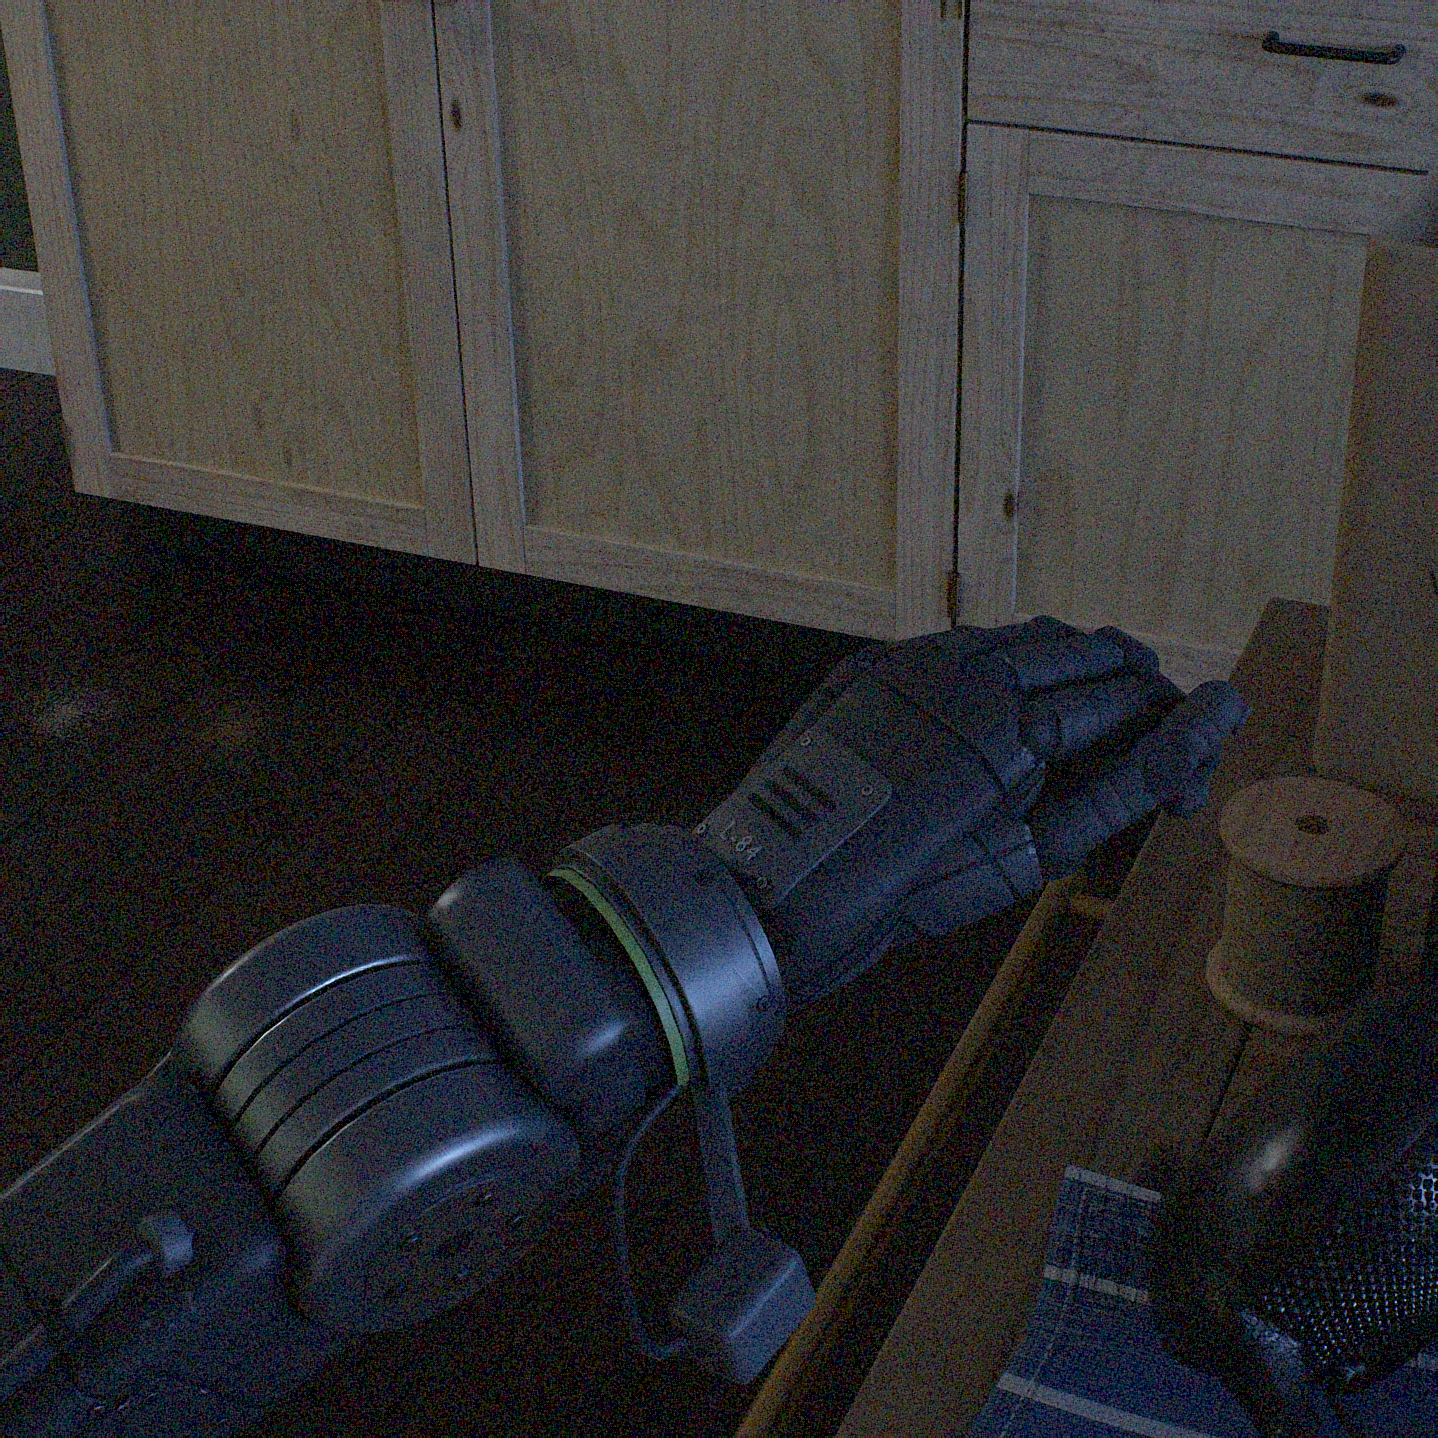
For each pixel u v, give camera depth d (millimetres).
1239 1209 581
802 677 2687
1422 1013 596
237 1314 481
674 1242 1910
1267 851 754
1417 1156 563
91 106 2637
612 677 2697
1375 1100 574
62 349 2810
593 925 515
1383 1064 581
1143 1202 704
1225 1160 594
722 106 2329
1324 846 756
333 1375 1792
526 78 2402
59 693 2697
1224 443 2281
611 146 2399
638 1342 478
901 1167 841
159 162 2635
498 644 2770
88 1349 471
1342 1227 564
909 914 533
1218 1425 629
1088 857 2365
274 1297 486
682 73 2330
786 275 2388
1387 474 838
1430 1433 623
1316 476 2259
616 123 2385
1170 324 2247
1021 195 2239
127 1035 2156
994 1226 701
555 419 2582
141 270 2716
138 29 2563
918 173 2271
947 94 2221
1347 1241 564
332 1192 472
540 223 2475
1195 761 538
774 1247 483
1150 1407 635
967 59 2218
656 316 2471
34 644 2799
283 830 2443
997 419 2359
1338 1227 563
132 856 2408
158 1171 486
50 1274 482
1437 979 725
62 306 2779
